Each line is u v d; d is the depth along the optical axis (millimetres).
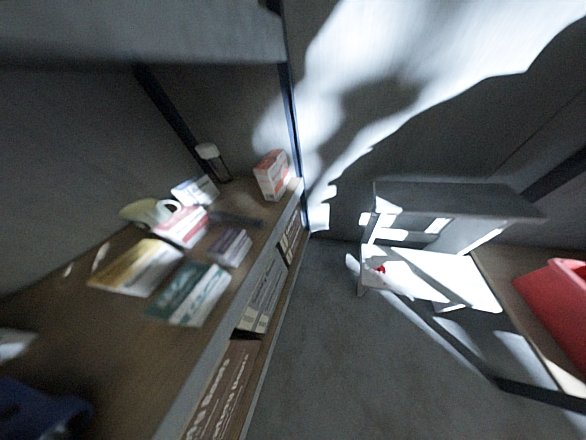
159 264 344
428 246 795
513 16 312
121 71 461
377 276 568
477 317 663
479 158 491
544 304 514
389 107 435
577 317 451
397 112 440
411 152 512
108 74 453
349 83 414
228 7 220
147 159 544
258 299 490
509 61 348
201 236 445
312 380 563
